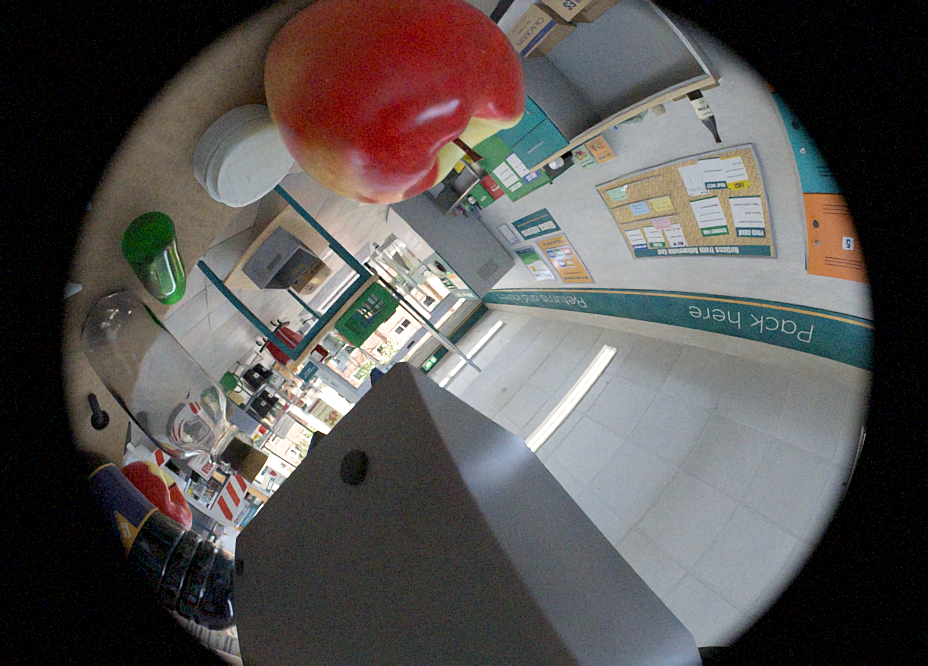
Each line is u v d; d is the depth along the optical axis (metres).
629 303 2.376
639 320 2.465
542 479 0.053
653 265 1.746
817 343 0.652
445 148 0.071
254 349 2.706
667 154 0.920
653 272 1.804
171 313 0.722
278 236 0.917
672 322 2.022
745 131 0.418
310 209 1.384
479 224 3.214
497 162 1.651
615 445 1.994
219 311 1.233
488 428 0.056
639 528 1.307
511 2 0.361
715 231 1.031
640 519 1.359
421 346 6.585
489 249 3.346
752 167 0.529
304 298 3.310
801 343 0.799
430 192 2.748
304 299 3.356
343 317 1.057
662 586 0.844
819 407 0.627
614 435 2.074
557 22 0.420
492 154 1.600
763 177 0.515
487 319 6.283
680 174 0.950
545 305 4.023
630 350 2.609
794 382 0.915
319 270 1.445
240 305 0.859
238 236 0.903
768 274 0.855
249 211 0.835
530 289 3.954
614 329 3.021
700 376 1.740
